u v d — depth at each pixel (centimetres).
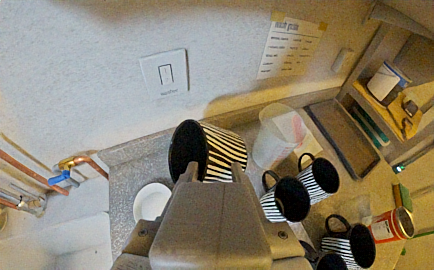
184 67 25.7
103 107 25.1
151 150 38.3
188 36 22.7
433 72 44.6
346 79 57.5
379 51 50.3
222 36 25.0
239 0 20.8
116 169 35.9
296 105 52.1
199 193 5.2
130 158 37.0
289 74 39.7
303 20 27.2
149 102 29.3
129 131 32.5
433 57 42.5
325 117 53.1
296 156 42.1
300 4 24.1
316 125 50.2
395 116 45.6
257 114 46.0
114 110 26.8
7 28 8.9
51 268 38.7
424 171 58.3
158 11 18.0
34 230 26.1
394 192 35.3
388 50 53.4
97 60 18.9
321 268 22.9
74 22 13.7
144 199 32.0
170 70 24.7
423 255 54.7
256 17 24.1
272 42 29.4
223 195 5.1
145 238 5.5
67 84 18.6
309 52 35.6
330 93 57.0
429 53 44.1
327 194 25.5
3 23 8.2
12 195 20.9
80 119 24.2
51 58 14.8
